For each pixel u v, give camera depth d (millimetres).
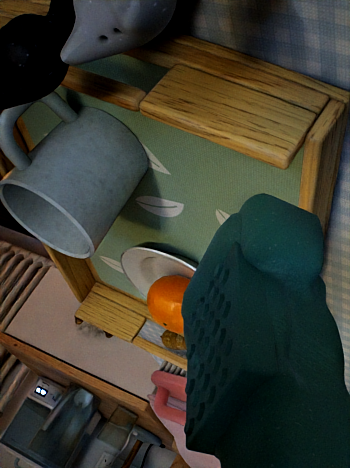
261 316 83
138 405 1187
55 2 198
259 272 90
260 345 78
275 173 330
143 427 1400
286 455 70
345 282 429
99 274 618
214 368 82
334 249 396
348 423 79
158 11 144
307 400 77
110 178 342
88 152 330
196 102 250
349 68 252
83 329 1290
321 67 258
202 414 82
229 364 78
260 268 91
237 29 257
